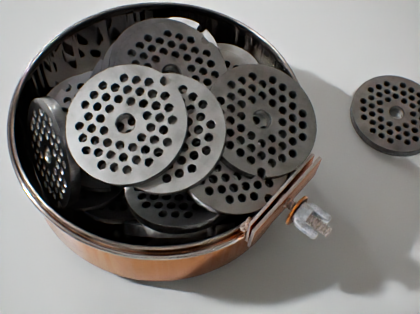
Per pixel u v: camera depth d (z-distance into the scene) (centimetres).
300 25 47.6
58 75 40.9
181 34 36.3
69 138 33.1
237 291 38.2
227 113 34.2
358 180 41.9
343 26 47.7
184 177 32.6
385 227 40.5
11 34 46.2
